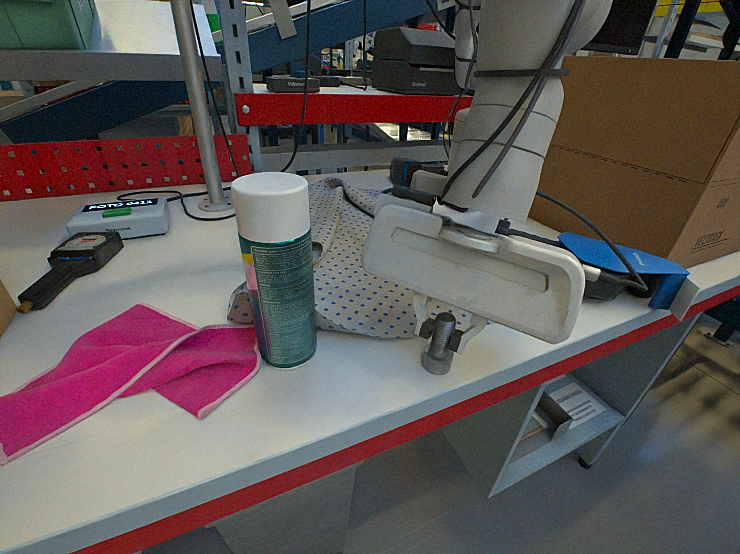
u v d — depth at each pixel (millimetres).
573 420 883
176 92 1177
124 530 243
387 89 1076
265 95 796
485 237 294
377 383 340
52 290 424
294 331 323
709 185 463
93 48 744
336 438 296
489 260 291
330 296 458
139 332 373
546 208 704
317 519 747
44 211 662
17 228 594
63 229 598
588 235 633
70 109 1080
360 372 351
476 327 311
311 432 291
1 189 677
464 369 361
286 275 289
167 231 593
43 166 689
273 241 270
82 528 224
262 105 804
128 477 251
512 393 419
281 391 326
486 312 297
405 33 947
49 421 281
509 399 608
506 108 248
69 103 1071
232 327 388
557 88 245
